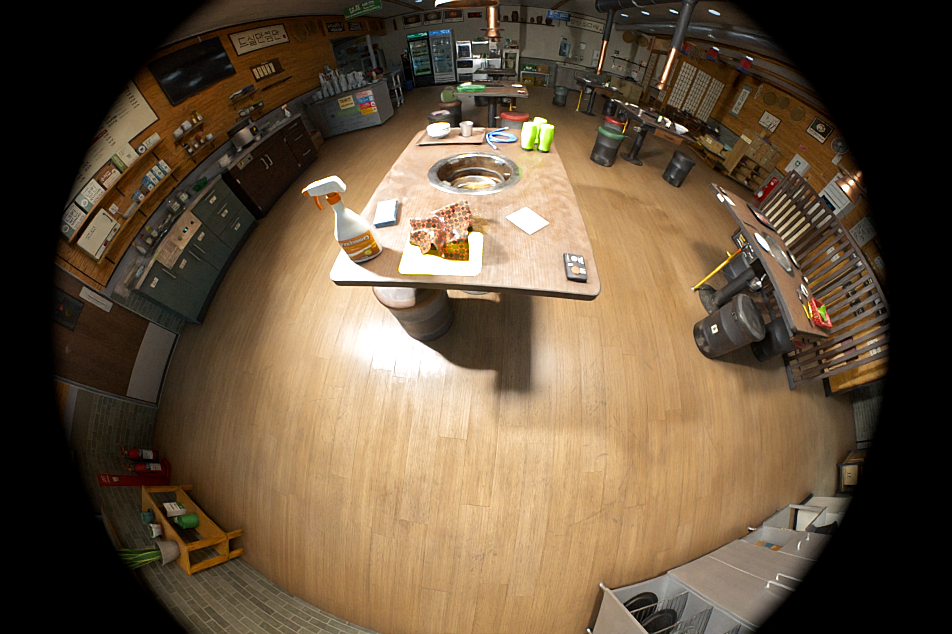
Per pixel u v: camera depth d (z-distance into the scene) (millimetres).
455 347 1248
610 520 796
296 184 2347
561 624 527
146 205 734
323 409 1118
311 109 2486
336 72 2619
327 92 2448
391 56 4103
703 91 2311
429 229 559
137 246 731
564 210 671
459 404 1118
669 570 566
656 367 1121
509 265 577
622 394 1079
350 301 1413
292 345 1297
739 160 2051
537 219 648
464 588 691
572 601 598
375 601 631
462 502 910
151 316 1041
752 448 768
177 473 803
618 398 1072
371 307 1383
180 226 1015
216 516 726
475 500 912
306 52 1726
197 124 858
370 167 2240
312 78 2202
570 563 716
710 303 1255
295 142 2099
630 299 1323
